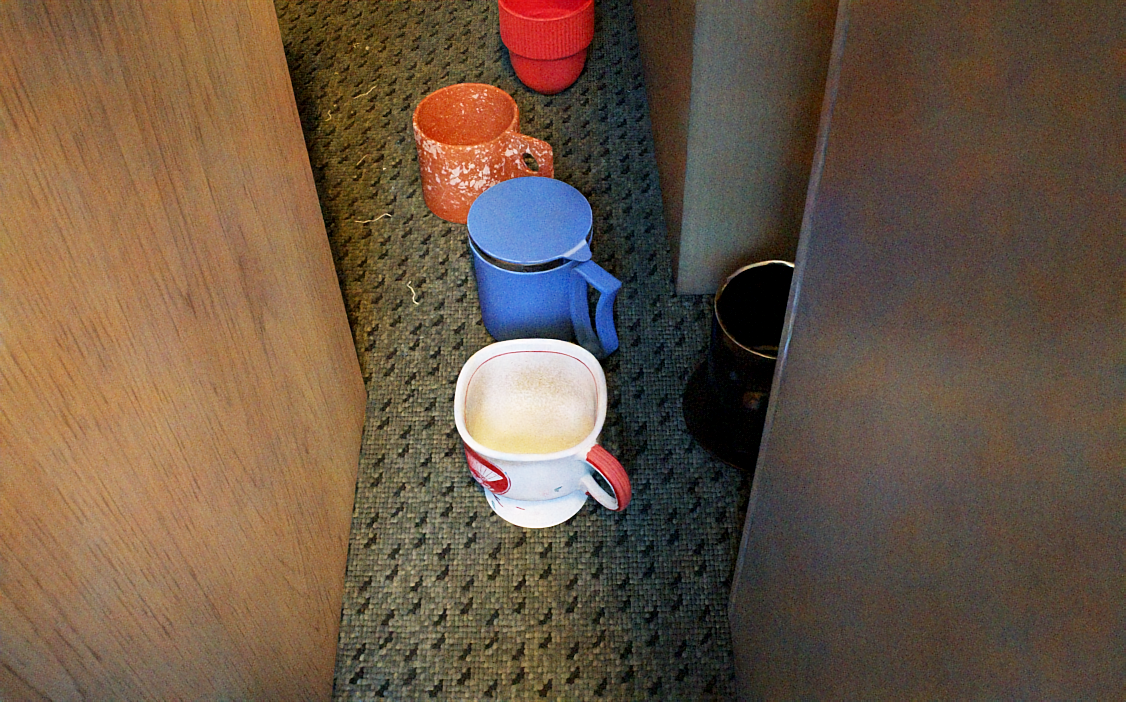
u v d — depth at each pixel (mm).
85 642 324
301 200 617
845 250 374
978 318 246
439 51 1079
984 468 243
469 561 718
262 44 535
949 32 257
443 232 914
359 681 665
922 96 281
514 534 731
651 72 960
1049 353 206
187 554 421
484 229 768
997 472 235
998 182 231
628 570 712
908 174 297
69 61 320
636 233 909
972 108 244
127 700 353
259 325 532
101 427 345
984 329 242
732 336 683
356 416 765
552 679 665
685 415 770
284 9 1138
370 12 1128
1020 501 221
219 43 467
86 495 331
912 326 298
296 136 606
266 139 545
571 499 737
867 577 349
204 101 449
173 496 409
